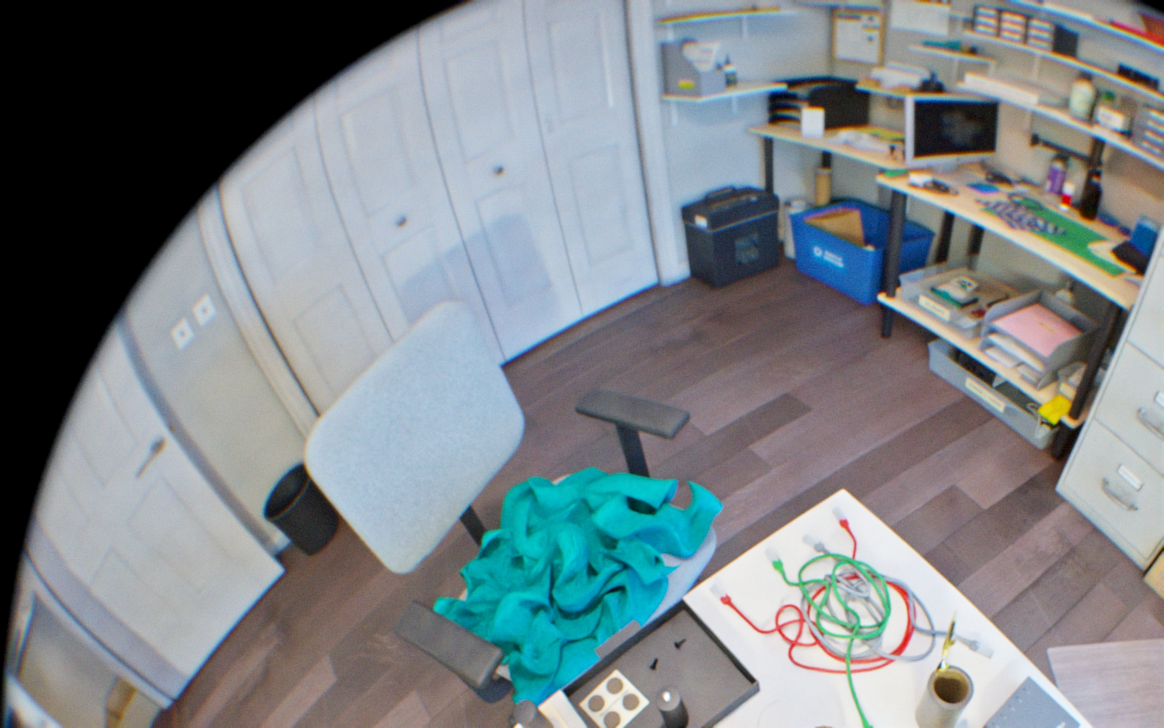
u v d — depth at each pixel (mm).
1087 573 1766
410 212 1214
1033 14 709
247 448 1397
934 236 2007
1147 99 838
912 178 1432
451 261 1531
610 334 2159
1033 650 1675
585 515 1215
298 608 1741
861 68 1451
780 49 1321
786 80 1503
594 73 1104
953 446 1926
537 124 1209
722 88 1282
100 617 1011
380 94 590
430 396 893
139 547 1071
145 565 1142
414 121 843
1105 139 1112
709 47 1088
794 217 2067
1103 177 1302
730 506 1827
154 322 566
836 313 2190
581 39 891
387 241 1250
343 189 900
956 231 2012
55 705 1007
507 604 1067
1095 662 1664
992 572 1757
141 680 1395
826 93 1476
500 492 1870
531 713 752
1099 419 1526
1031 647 1678
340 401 725
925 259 2132
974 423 1969
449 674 1645
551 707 842
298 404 1464
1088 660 1665
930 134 1250
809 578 928
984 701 865
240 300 903
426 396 885
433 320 801
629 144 1535
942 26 1005
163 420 874
